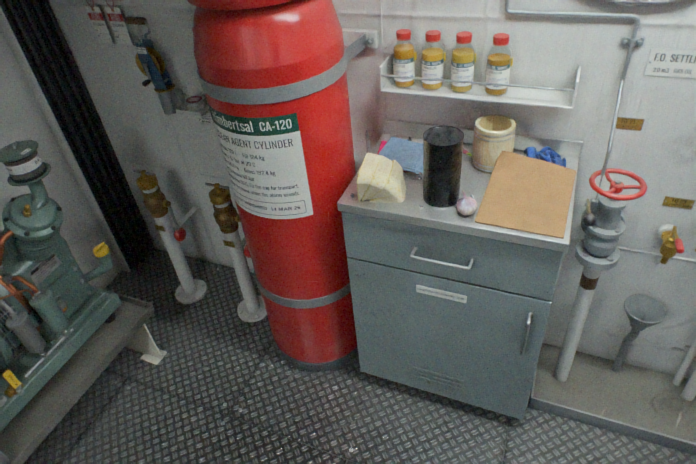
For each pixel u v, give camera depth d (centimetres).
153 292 248.9
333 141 145.5
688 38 122.8
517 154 144.1
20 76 196.8
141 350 219.3
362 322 175.6
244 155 142.8
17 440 164.2
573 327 172.4
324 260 167.3
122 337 189.1
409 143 160.7
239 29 121.6
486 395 173.6
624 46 129.1
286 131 135.9
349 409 190.9
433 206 138.0
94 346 191.5
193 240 256.6
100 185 233.4
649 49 127.4
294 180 145.7
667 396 182.6
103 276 252.7
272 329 201.8
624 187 137.2
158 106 207.6
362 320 174.9
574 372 193.5
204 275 254.8
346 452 178.3
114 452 186.5
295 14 122.8
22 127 201.1
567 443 173.5
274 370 207.4
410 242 143.8
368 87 164.7
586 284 159.2
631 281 171.0
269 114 132.5
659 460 166.5
